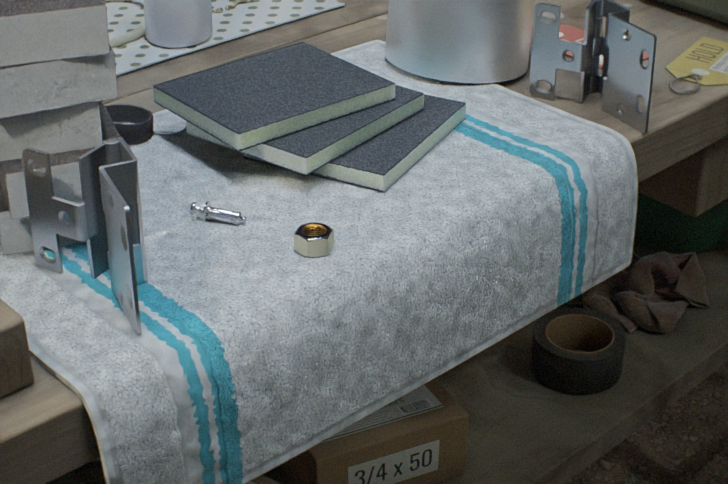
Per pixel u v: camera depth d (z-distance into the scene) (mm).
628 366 1482
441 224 711
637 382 1454
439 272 705
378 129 780
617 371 1441
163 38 946
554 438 1363
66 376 577
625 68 829
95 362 587
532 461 1329
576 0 1070
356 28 999
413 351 709
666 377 1462
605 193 798
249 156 774
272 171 764
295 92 781
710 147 968
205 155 783
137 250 638
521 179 757
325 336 655
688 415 1957
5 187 656
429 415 1271
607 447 1392
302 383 652
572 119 836
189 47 953
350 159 752
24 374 571
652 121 848
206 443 617
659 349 1513
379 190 740
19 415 557
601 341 1489
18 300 636
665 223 1698
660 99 882
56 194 656
